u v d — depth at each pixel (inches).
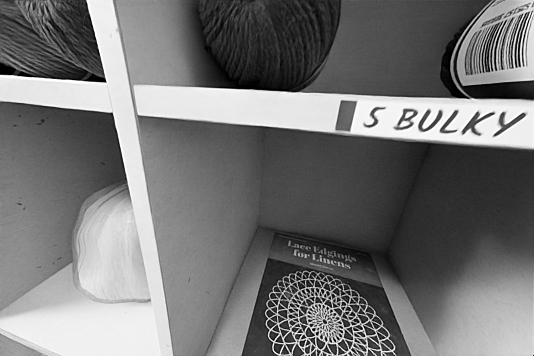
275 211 20.22
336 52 14.19
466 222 10.77
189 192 6.83
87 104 4.53
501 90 6.36
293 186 18.72
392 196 16.56
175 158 5.79
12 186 12.26
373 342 10.89
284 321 11.54
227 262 12.41
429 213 13.58
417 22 12.59
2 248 12.33
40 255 14.10
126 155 4.69
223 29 4.31
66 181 14.79
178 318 7.38
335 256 16.45
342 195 17.71
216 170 8.76
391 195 16.56
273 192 19.52
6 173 11.95
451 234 11.59
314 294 13.19
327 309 12.32
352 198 17.56
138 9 3.97
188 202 6.86
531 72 5.26
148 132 4.65
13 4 6.18
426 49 12.89
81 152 15.44
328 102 3.16
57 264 15.16
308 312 12.08
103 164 17.24
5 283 12.73
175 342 7.45
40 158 13.23
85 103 4.53
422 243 13.86
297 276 14.44
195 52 5.96
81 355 10.76
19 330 11.78
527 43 5.13
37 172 13.20
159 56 4.63
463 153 11.61
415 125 2.94
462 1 11.85
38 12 4.76
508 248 8.72
